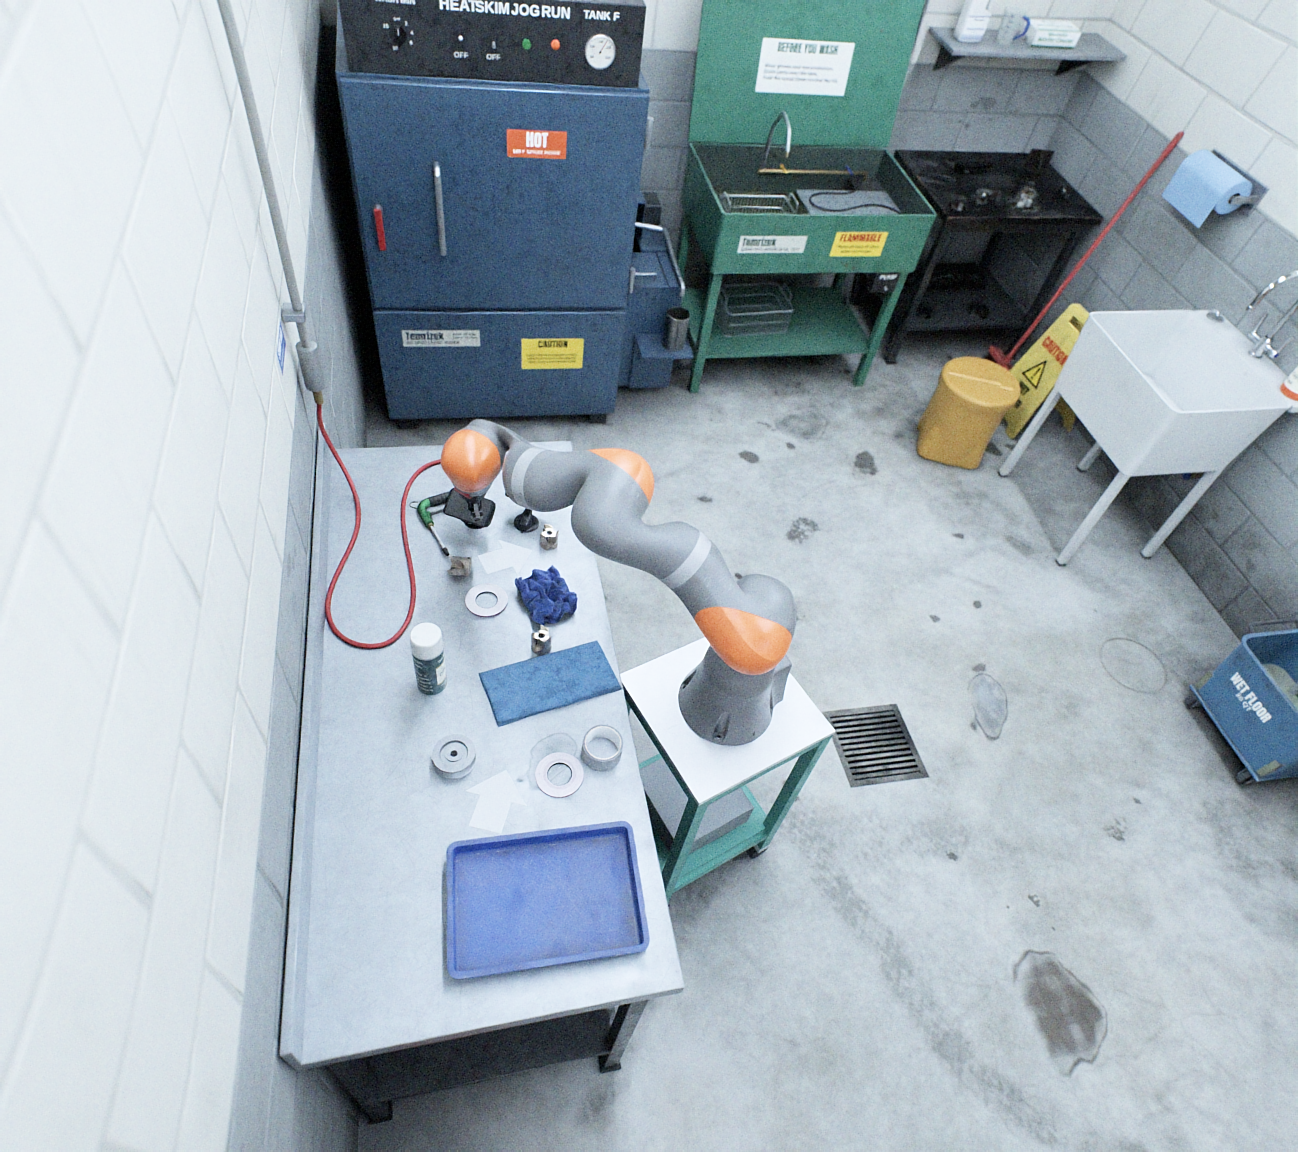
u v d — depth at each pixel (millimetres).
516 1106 2232
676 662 2181
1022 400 4239
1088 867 2864
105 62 1013
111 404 915
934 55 4001
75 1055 748
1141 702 3335
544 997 1580
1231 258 3518
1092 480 4165
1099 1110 2409
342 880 1667
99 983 790
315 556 2033
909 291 4652
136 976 870
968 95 4183
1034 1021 2531
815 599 3459
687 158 3902
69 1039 738
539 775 1847
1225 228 3537
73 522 800
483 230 3111
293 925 1513
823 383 4408
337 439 2738
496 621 2099
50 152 836
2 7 813
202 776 1123
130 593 927
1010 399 3831
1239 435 3265
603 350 3637
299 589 1879
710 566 1729
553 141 2919
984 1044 2473
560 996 1585
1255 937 2789
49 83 861
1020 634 3478
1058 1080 2441
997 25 3960
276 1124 1372
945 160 4299
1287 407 3178
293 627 1782
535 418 3953
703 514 3692
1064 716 3245
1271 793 3145
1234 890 2882
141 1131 876
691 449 3955
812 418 4213
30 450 733
